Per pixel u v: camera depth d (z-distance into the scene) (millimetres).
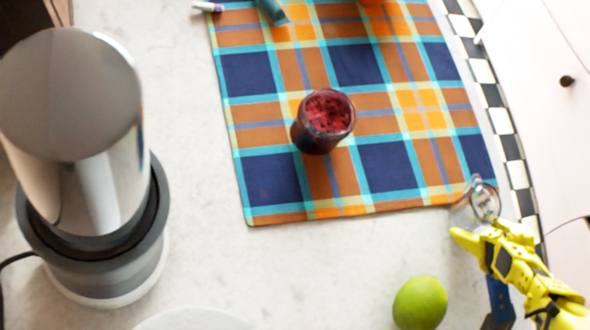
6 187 577
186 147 603
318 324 535
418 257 564
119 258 378
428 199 585
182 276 548
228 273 551
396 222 578
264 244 564
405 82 642
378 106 627
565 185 1329
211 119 617
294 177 589
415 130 617
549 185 1424
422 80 644
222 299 541
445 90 641
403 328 506
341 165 597
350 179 591
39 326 525
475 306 545
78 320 528
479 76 1750
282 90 630
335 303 543
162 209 392
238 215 575
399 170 597
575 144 1271
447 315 542
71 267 374
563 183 1338
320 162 597
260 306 540
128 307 534
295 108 621
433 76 648
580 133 1252
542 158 1458
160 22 665
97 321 528
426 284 501
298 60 646
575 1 1243
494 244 473
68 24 610
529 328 534
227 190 585
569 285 1336
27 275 543
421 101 633
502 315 460
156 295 540
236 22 664
